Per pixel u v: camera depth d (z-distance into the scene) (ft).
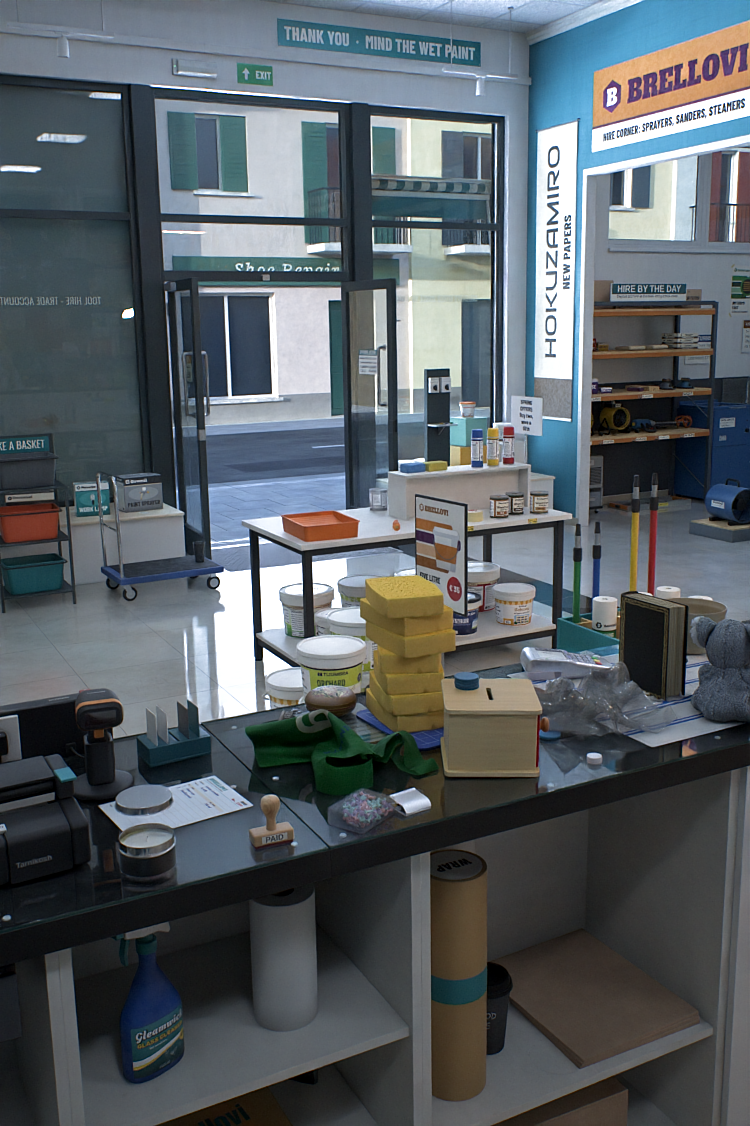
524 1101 6.524
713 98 25.511
